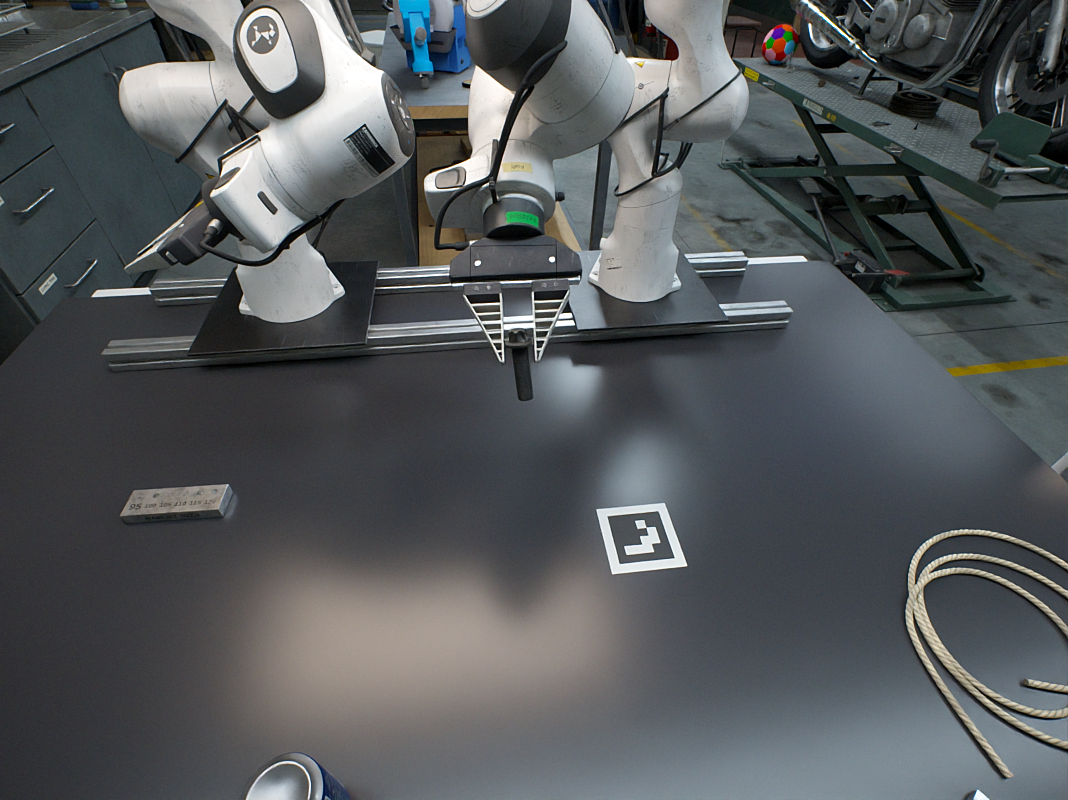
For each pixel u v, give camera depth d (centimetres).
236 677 56.5
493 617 61.9
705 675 57.8
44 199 169.8
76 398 86.4
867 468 79.9
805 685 57.4
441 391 89.9
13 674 56.1
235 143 77.2
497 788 50.0
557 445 81.7
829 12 276.9
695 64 76.3
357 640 59.6
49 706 54.0
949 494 76.7
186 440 80.5
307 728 53.2
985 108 217.0
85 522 69.7
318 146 48.3
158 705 54.3
